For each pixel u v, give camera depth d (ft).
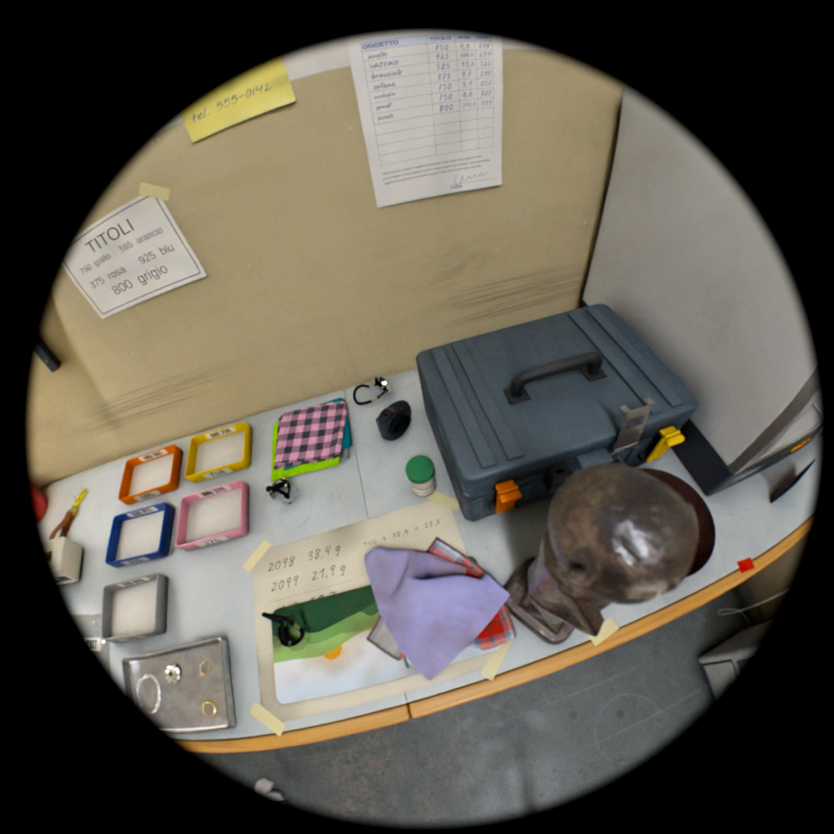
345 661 1.565
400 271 2.046
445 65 1.276
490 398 1.717
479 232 1.978
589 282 2.311
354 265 1.940
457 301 2.324
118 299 1.651
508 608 1.597
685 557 0.656
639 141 1.468
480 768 3.263
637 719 3.300
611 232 1.935
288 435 2.335
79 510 2.243
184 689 1.523
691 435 1.804
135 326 1.808
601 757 3.134
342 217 1.716
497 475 1.508
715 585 1.543
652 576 0.642
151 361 2.011
